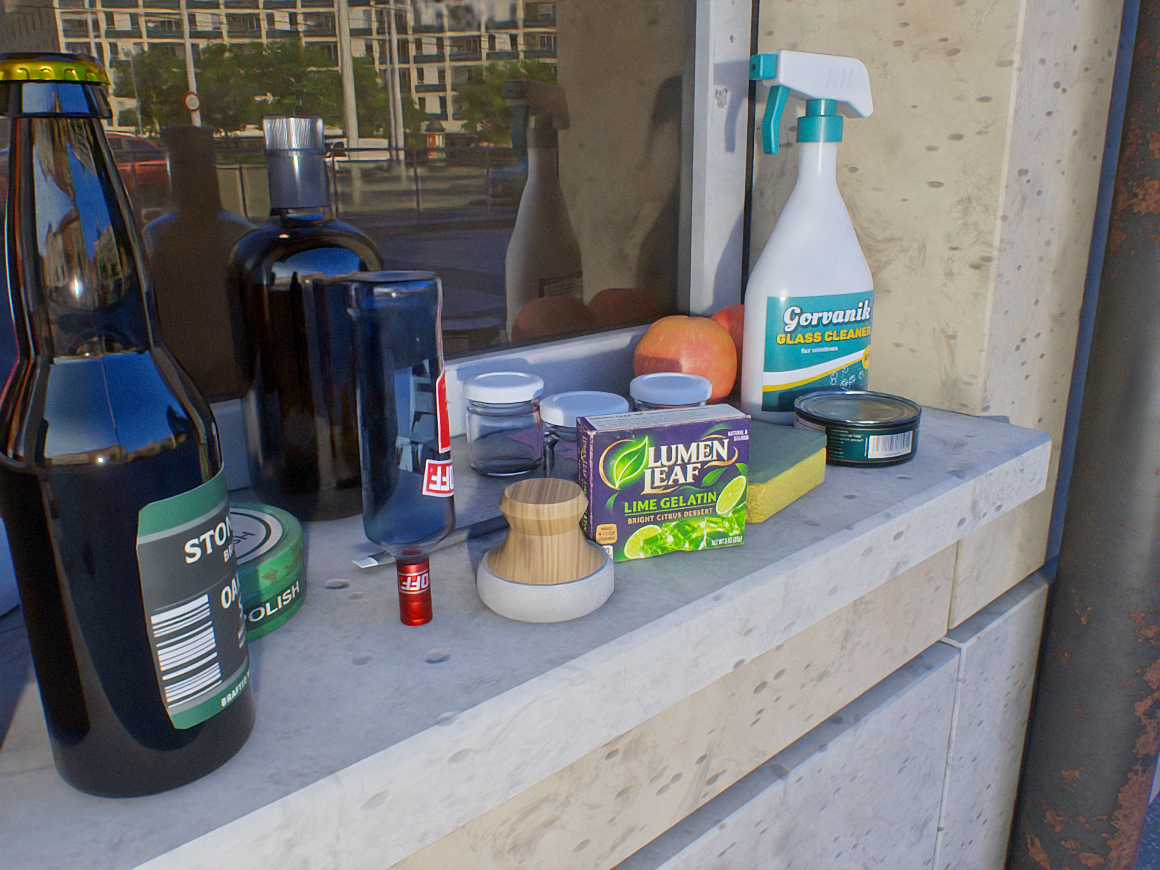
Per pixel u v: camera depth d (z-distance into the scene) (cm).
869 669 70.0
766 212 84.7
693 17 79.0
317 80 194.7
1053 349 81.5
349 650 39.3
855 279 69.2
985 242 70.4
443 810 34.5
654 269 133.9
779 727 62.6
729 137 82.1
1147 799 88.3
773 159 83.0
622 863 54.8
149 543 27.7
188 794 30.4
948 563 75.7
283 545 41.5
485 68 152.9
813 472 56.8
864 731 68.7
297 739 33.3
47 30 168.1
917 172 73.2
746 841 60.3
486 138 156.5
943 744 79.9
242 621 32.0
